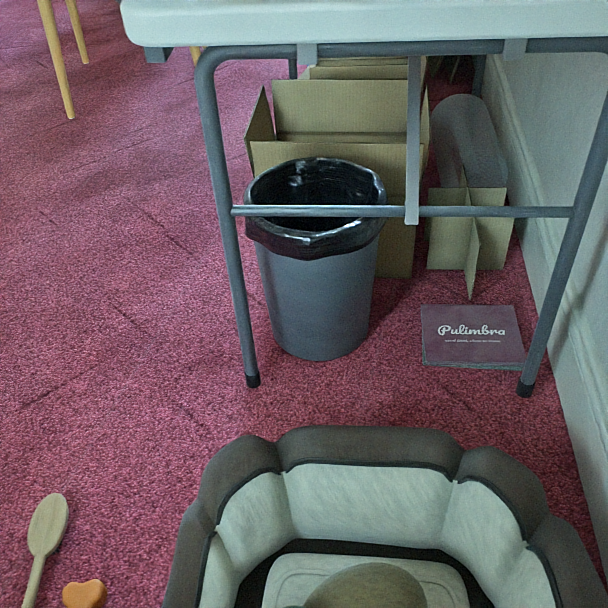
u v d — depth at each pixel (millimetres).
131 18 635
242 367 1262
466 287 1389
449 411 1156
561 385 1145
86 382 1259
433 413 1155
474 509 826
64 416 1201
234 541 840
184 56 2396
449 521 863
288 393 1208
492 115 1830
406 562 873
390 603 726
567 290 1141
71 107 2061
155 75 2289
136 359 1295
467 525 836
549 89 1334
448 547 886
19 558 1004
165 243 1569
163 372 1265
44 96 2219
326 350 1231
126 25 650
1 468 1126
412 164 910
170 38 640
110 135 1986
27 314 1413
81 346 1331
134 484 1087
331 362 1257
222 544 843
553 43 721
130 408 1205
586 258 1089
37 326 1383
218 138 852
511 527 794
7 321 1401
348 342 1236
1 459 1140
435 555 938
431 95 2047
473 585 904
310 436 894
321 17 612
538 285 1310
